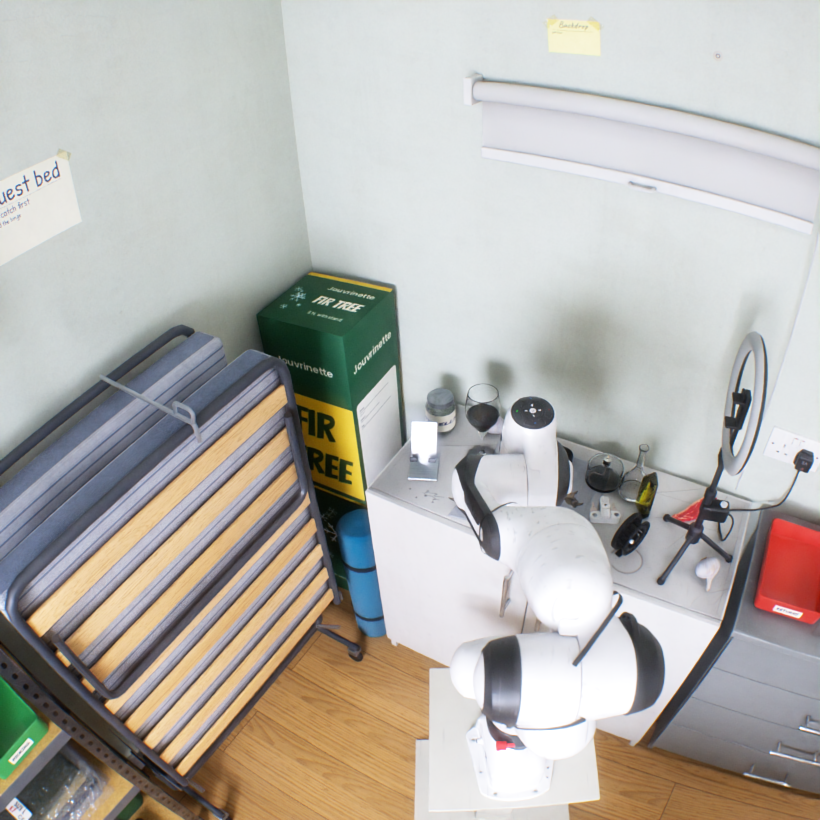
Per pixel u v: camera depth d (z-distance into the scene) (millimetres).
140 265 1253
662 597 1227
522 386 1628
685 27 919
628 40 994
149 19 1029
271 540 1377
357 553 1744
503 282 1477
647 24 955
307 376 1615
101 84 1003
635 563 1305
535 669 611
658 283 1261
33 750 911
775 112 919
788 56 841
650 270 1255
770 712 1231
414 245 1551
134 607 1059
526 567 711
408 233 1539
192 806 1557
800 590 1179
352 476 1777
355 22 1255
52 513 1022
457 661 935
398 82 1301
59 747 954
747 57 888
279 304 1604
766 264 1097
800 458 1241
